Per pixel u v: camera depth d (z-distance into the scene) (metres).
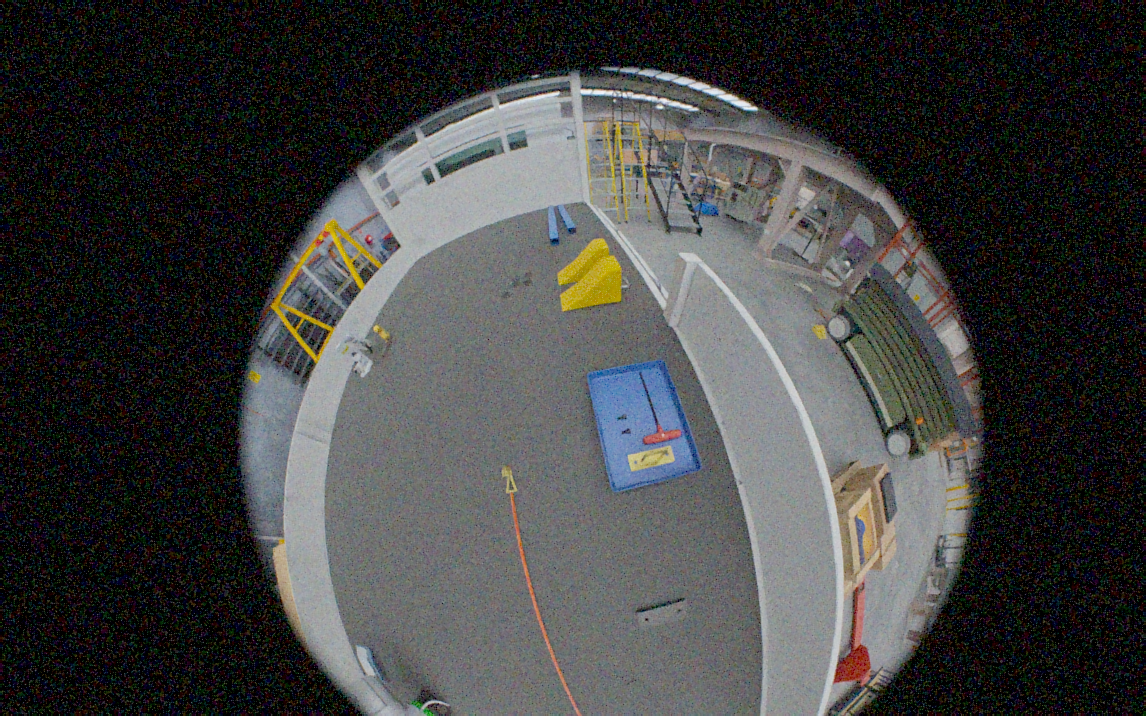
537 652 0.354
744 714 0.223
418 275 0.993
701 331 0.510
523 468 0.507
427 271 0.986
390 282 0.945
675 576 0.420
